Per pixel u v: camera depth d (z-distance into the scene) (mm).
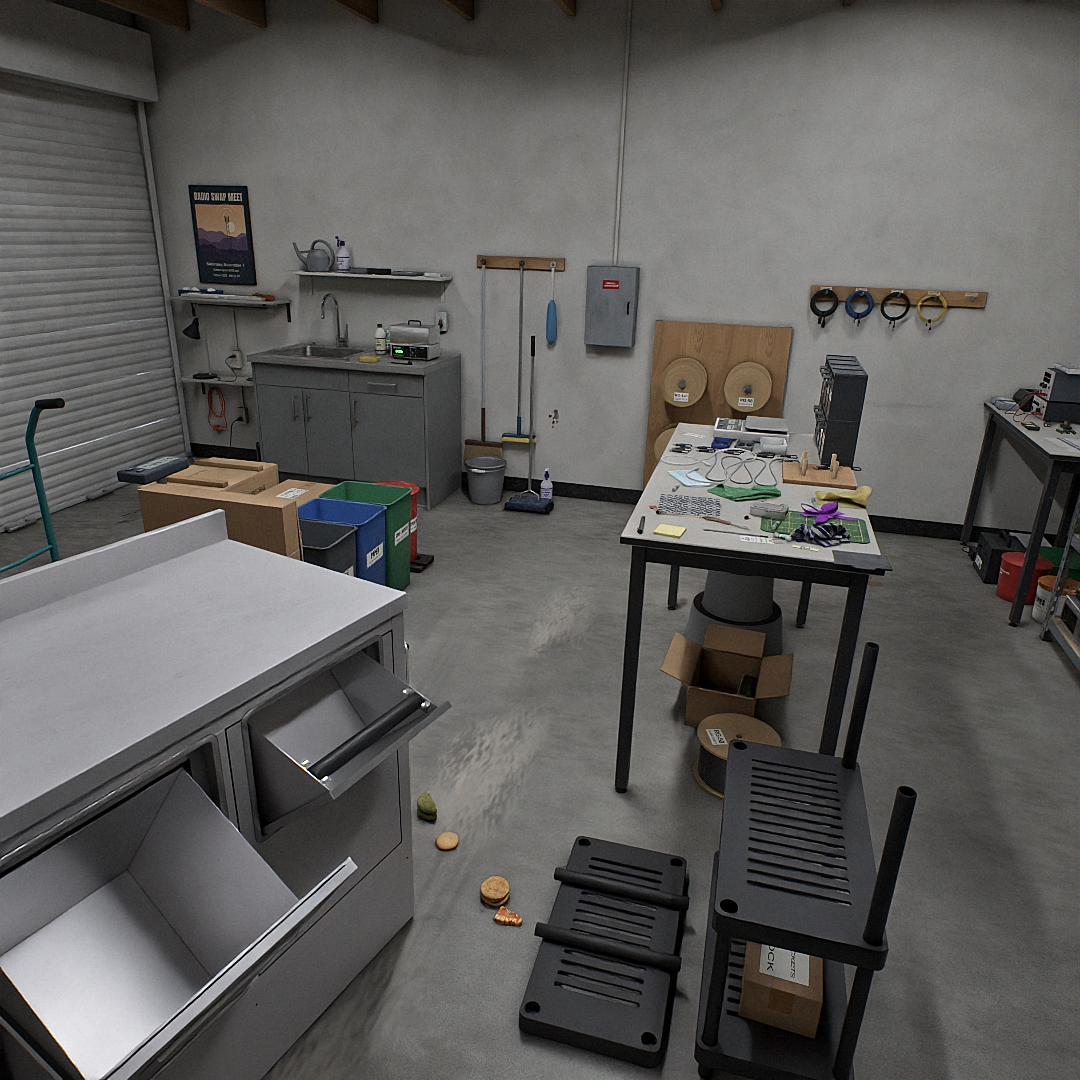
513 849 2328
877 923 1459
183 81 5147
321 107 4970
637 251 4764
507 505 5108
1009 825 2481
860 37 4116
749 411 4694
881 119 4213
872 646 1875
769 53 4245
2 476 2504
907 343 4546
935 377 4568
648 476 5177
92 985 1437
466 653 3393
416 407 4862
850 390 2863
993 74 4022
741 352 4761
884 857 1417
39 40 4273
